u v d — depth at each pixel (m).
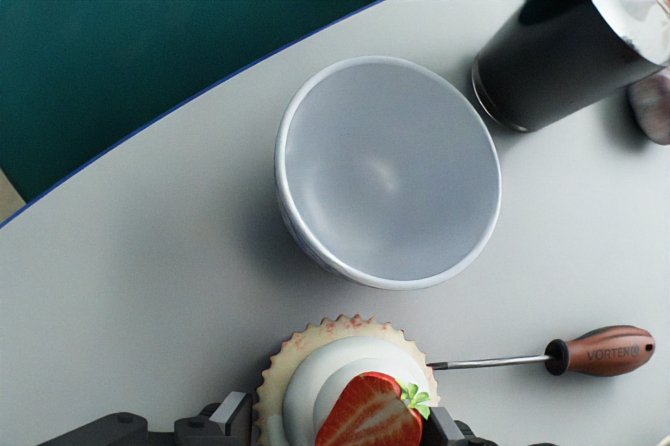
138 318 0.198
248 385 0.205
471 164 0.204
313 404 0.158
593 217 0.274
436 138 0.215
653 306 0.276
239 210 0.219
